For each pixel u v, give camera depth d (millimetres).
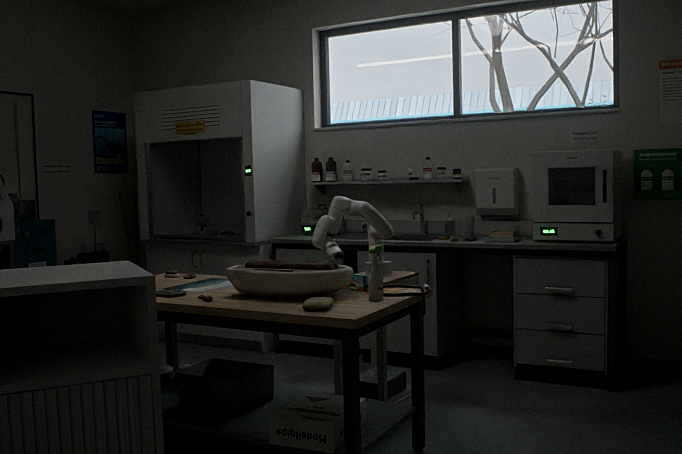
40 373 1410
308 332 2729
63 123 5932
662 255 4461
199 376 3289
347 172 5369
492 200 4856
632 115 4487
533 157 4307
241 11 5938
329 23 5529
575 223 4221
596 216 4148
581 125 4650
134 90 6614
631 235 4546
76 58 6042
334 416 2817
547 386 4244
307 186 5742
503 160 4929
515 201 4811
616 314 4476
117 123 6478
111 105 6415
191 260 5513
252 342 5358
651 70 4409
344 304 2882
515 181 4805
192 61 6240
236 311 2840
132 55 6595
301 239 5030
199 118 5290
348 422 2659
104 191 6356
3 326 1619
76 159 6064
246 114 5073
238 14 5955
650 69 4411
